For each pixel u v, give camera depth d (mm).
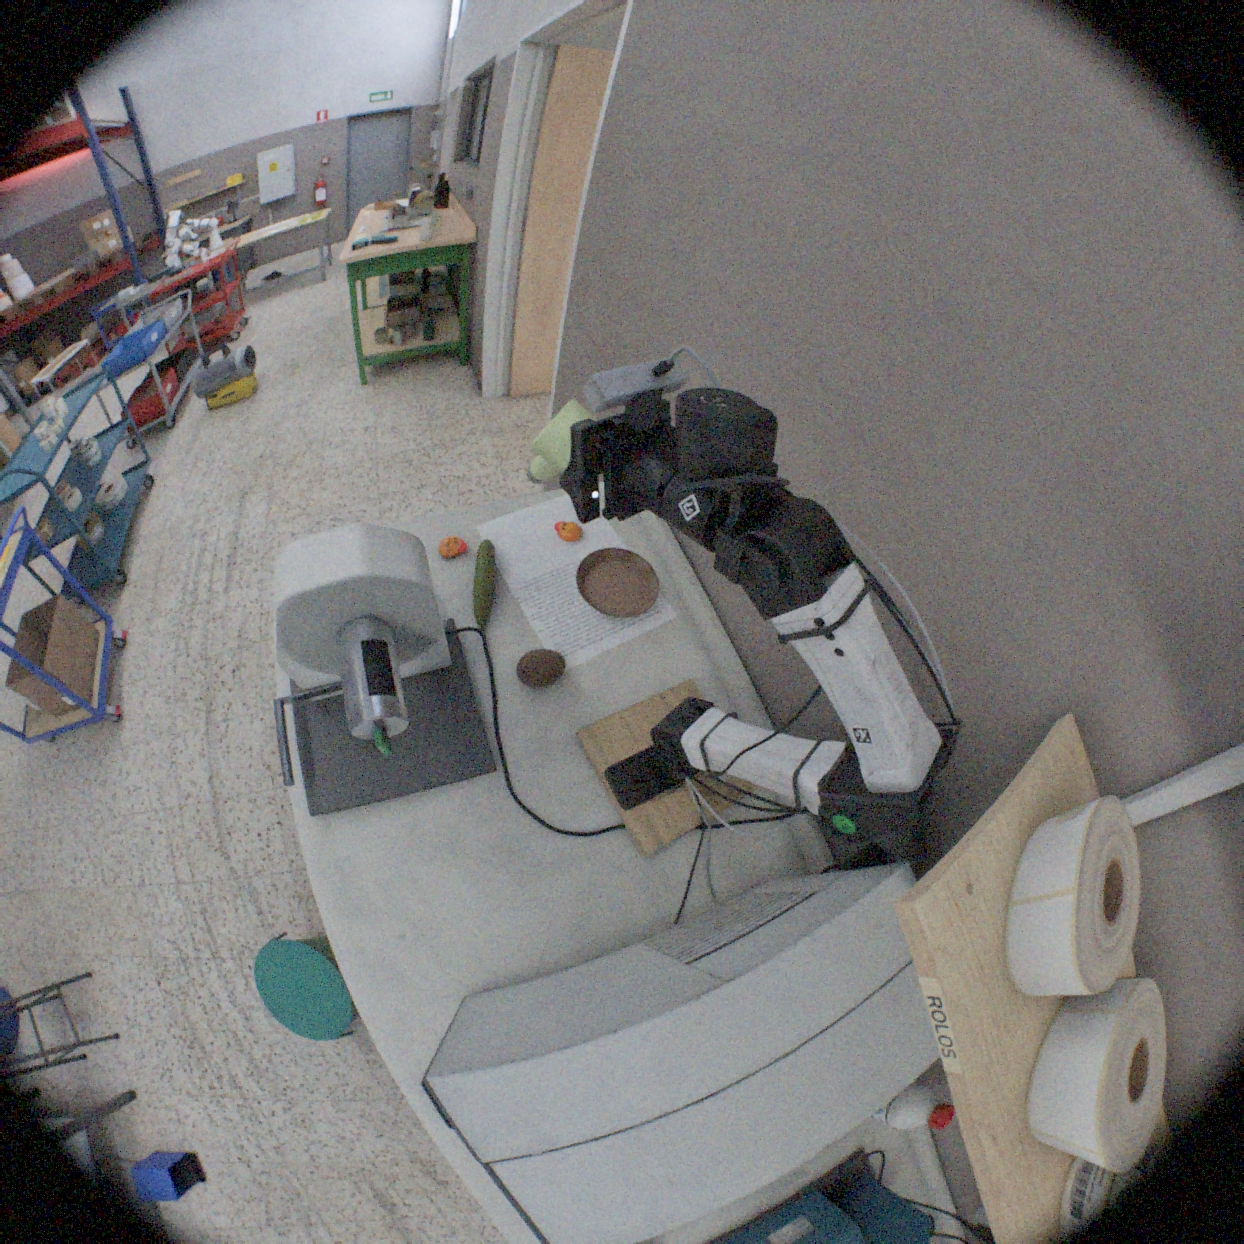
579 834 638
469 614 786
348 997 788
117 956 666
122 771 1077
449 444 2228
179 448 1936
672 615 859
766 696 728
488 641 769
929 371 331
